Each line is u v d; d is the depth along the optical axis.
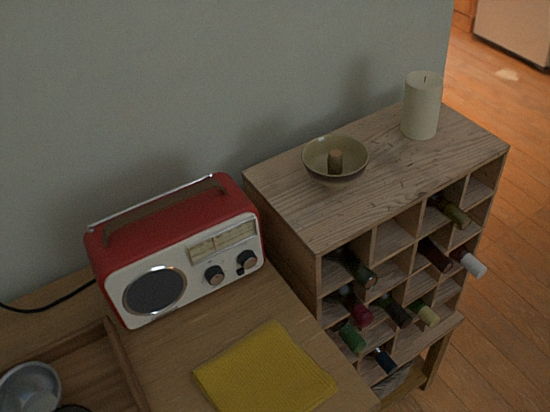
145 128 0.755
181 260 0.673
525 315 1.640
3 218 0.708
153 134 0.769
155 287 0.678
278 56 0.808
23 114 0.634
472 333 1.615
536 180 2.129
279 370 0.651
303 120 0.928
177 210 0.689
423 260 0.931
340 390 0.631
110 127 0.720
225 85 0.787
